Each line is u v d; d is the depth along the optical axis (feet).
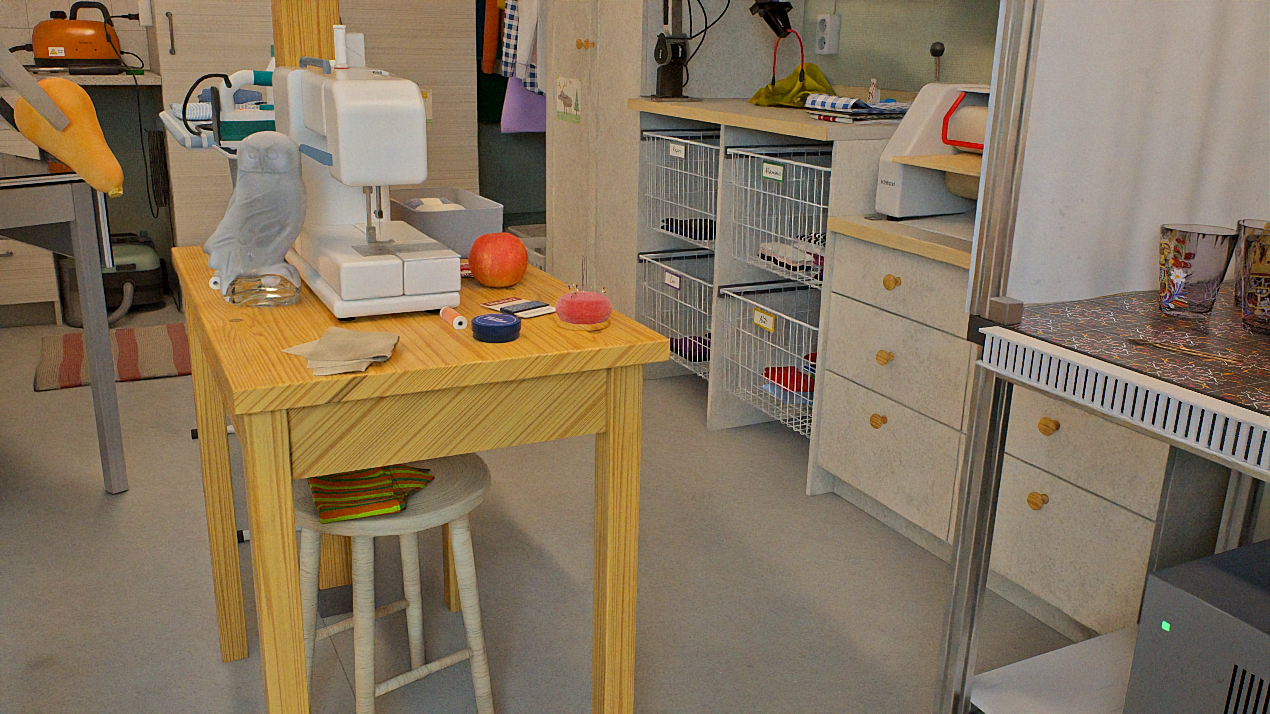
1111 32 4.288
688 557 7.619
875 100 9.110
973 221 7.696
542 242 14.903
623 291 11.524
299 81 4.702
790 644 6.559
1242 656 3.824
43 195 7.526
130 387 10.858
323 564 6.628
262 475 3.672
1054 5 4.157
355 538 4.875
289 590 3.832
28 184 7.442
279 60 5.847
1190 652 4.014
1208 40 4.553
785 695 6.049
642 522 8.146
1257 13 4.668
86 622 6.603
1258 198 5.029
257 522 3.710
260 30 12.985
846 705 5.972
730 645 6.532
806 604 7.026
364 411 3.815
